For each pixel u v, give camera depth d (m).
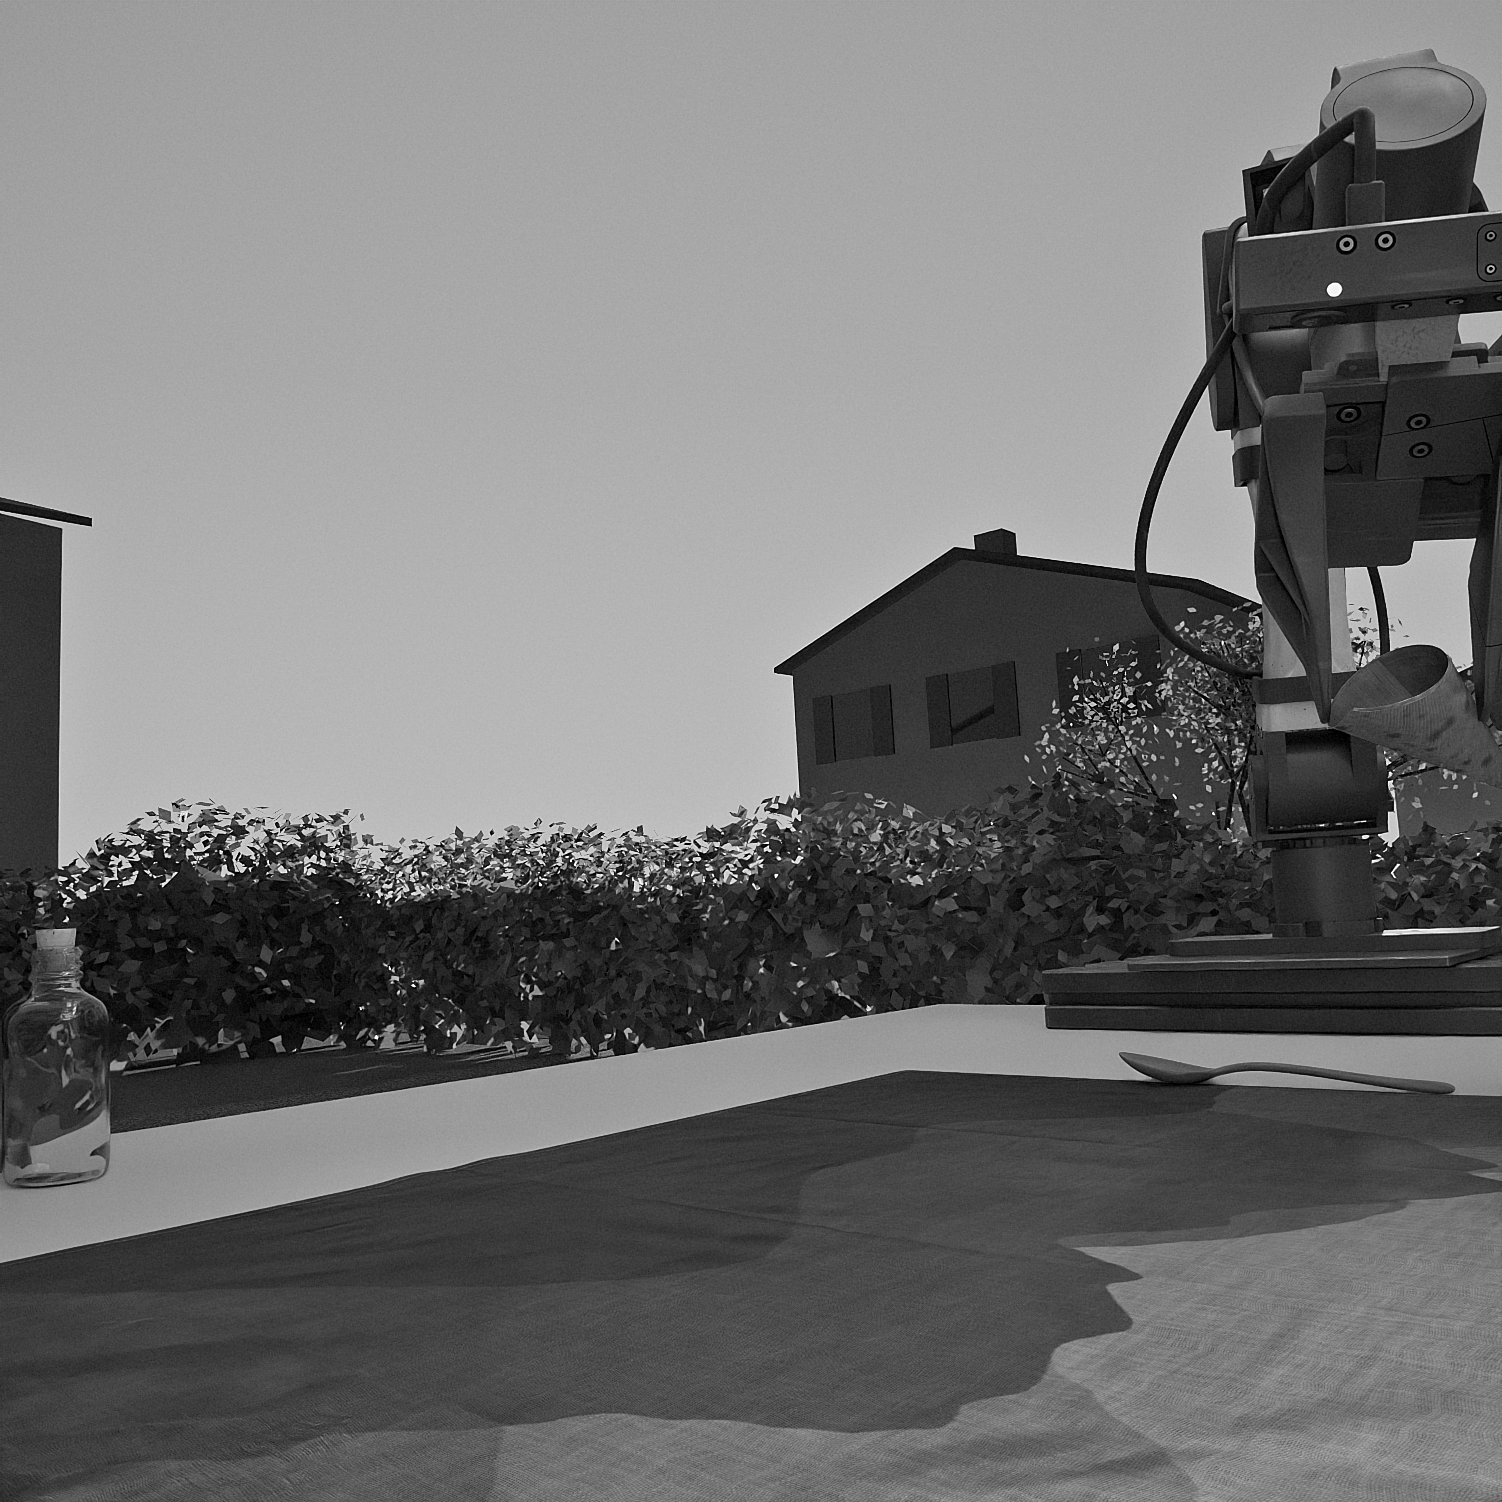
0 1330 0.312
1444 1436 0.210
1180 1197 0.388
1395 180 0.469
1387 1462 0.202
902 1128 0.535
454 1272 0.349
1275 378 0.802
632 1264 0.348
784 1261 0.343
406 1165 0.515
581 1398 0.252
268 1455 0.230
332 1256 0.372
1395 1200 0.367
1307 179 0.540
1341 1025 0.770
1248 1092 0.574
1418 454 0.480
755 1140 0.527
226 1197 0.468
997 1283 0.312
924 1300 0.303
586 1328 0.295
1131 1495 0.198
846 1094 0.641
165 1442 0.238
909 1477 0.209
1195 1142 0.469
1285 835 0.853
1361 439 0.498
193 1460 0.229
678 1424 0.236
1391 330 0.454
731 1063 0.805
